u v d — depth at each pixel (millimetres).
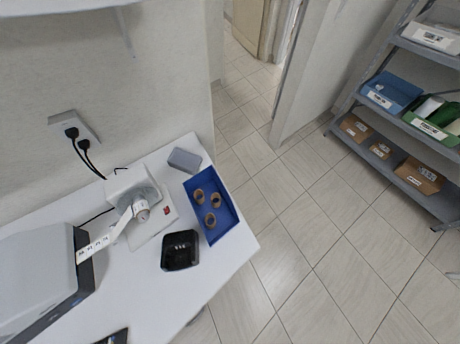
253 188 1722
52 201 726
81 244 588
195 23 625
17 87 484
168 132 846
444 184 1638
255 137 2058
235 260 620
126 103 648
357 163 1904
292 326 1220
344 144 2031
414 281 1391
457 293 1374
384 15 1542
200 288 578
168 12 561
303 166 1869
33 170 620
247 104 2347
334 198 1695
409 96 1604
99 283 584
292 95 1457
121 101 635
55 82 513
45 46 465
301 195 1700
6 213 663
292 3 2278
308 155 1943
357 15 1275
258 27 2610
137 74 611
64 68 505
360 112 2023
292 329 1213
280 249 1451
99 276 594
